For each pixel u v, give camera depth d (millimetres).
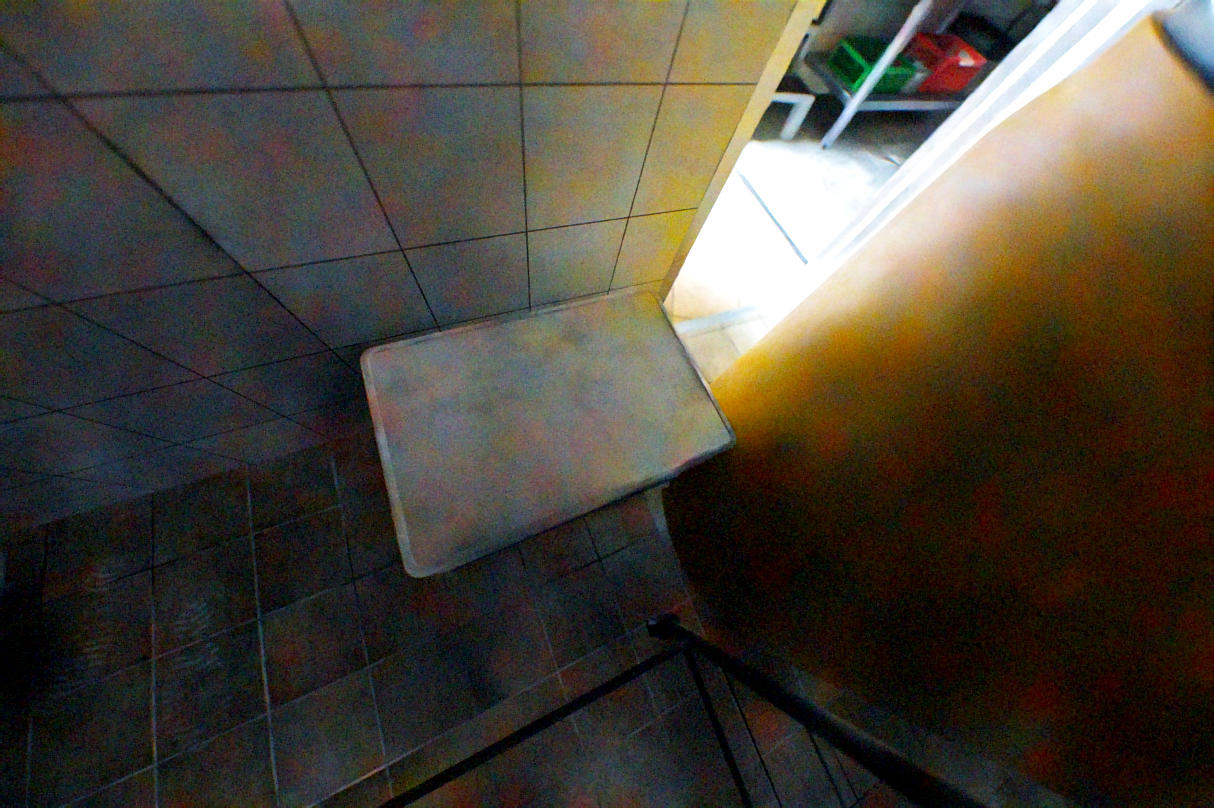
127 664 699
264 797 666
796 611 564
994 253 291
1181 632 207
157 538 787
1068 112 295
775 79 484
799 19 423
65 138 282
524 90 384
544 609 879
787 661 782
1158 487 205
